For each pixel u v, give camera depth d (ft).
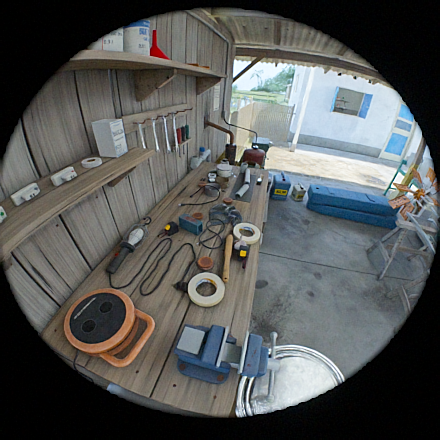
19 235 0.937
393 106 14.556
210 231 3.145
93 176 1.537
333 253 6.585
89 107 1.806
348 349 3.902
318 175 12.462
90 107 1.818
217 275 2.444
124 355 1.600
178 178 4.510
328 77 15.021
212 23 4.038
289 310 4.801
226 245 2.741
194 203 3.836
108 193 2.419
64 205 1.224
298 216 8.378
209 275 2.343
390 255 5.370
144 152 2.074
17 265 1.385
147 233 3.027
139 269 2.450
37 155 1.423
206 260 2.556
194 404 1.304
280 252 6.530
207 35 4.010
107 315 1.680
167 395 1.351
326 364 2.113
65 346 1.558
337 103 25.267
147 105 2.743
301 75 17.165
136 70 2.216
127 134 2.500
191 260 2.625
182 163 4.547
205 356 1.324
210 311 2.045
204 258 2.583
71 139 1.716
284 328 4.402
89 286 2.174
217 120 6.671
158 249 2.760
